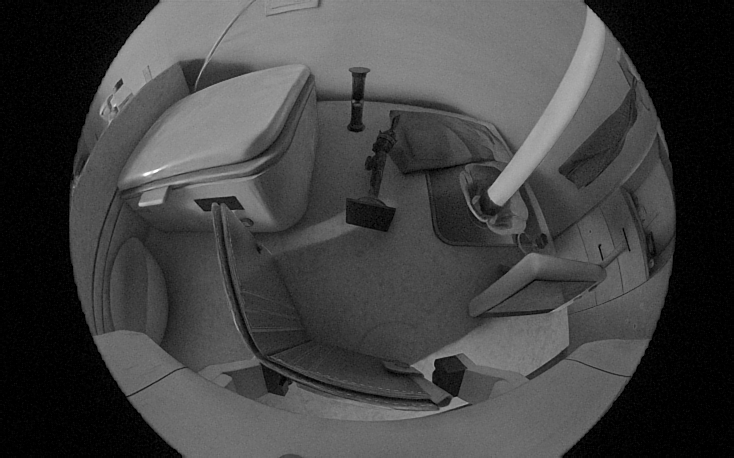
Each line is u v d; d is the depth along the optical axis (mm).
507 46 186
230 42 166
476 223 194
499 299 112
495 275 171
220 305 132
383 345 136
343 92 307
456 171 232
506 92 276
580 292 99
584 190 541
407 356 132
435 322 147
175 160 82
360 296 155
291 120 123
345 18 180
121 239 97
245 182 105
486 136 254
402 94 314
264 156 103
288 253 167
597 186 500
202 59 168
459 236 187
